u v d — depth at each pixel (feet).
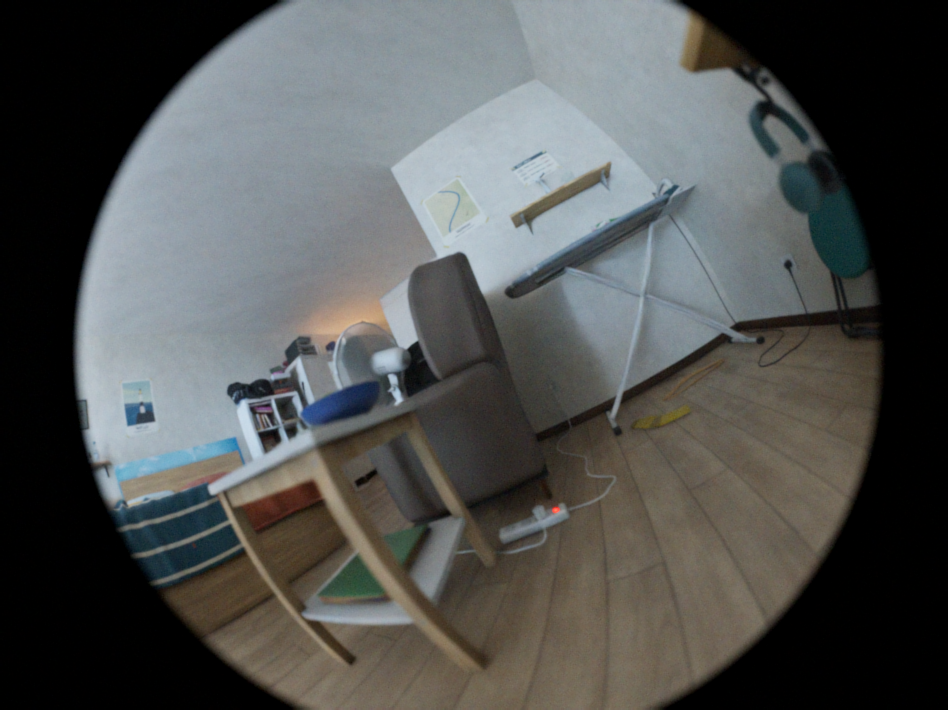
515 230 5.315
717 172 2.348
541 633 0.993
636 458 2.579
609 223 3.386
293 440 0.985
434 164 5.922
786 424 1.200
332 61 2.570
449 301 3.173
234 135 2.732
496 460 2.800
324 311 11.870
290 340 11.572
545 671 0.679
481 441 2.824
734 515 0.991
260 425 7.329
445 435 2.876
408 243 10.551
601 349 4.845
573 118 4.654
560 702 0.429
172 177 2.259
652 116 2.746
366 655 1.019
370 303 13.798
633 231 3.897
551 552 1.825
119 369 3.186
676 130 2.516
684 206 3.725
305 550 3.008
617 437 3.420
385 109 4.417
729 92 1.106
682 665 0.332
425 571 1.351
